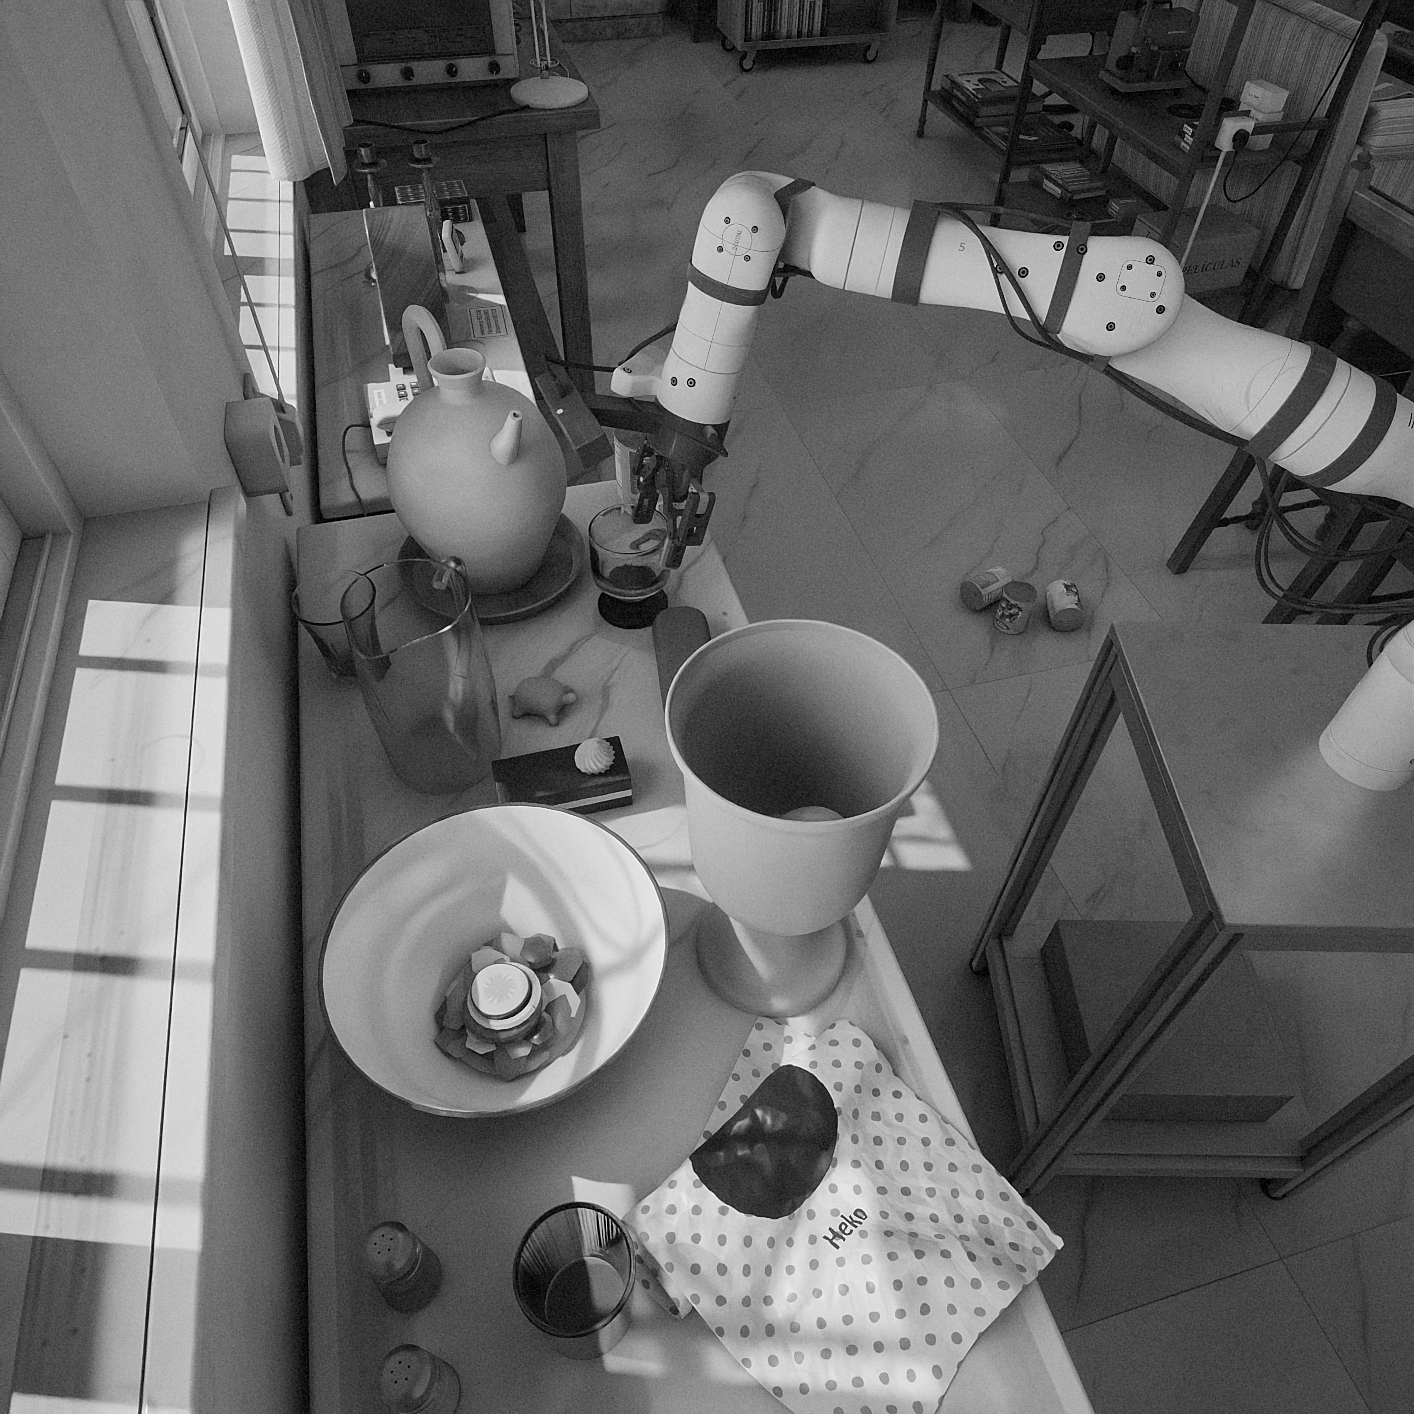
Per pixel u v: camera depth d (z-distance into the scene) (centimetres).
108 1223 50.5
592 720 101.9
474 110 224.5
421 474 98.7
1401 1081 128.3
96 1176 51.9
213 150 188.9
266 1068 73.8
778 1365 65.4
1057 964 160.9
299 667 106.3
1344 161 302.0
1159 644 119.4
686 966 84.2
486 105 226.6
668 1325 67.1
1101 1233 154.4
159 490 87.1
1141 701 113.6
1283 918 95.3
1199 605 248.5
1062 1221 155.4
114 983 58.9
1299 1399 140.7
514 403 101.2
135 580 81.9
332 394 162.5
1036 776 212.4
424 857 80.6
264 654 98.9
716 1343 66.4
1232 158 291.6
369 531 121.0
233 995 69.7
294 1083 80.3
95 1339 47.2
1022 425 299.5
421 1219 71.1
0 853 63.2
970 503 274.2
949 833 202.7
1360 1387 141.8
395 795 95.4
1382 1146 163.6
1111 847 200.9
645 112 464.3
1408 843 101.2
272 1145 71.7
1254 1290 149.6
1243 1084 144.3
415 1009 79.0
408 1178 72.9
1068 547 262.5
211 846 65.2
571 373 276.7
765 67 508.2
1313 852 100.3
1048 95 464.6
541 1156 74.0
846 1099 75.3
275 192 179.8
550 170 237.6
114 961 59.8
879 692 68.3
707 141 442.3
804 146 440.2
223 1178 61.2
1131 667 116.8
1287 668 117.1
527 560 108.9
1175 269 79.8
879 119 463.0
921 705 65.0
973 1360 66.0
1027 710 224.8
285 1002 82.2
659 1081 77.8
